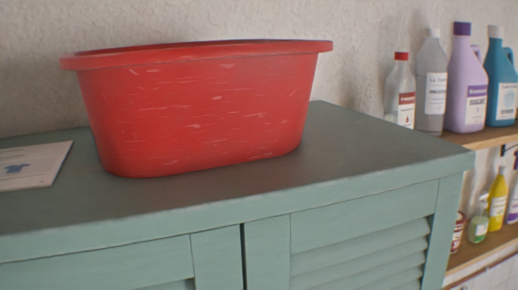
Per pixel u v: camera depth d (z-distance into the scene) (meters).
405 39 0.987
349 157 0.518
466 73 0.905
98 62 0.378
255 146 0.506
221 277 0.433
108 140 0.445
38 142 0.645
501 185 1.140
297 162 0.505
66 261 0.363
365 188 0.462
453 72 0.928
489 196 1.165
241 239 0.443
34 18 0.666
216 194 0.415
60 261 0.360
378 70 0.979
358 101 0.981
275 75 0.478
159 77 0.417
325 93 0.940
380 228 0.504
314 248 0.488
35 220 0.356
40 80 0.702
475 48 0.935
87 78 0.413
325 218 0.464
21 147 0.606
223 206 0.399
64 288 0.369
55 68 0.707
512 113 1.011
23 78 0.688
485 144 0.893
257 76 0.468
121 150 0.446
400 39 0.981
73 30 0.701
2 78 0.672
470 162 0.528
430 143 0.568
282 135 0.518
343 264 0.508
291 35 0.869
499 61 0.961
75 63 0.385
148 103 0.423
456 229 1.060
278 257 0.454
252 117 0.487
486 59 0.990
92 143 0.625
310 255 0.484
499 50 0.959
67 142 0.625
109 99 0.415
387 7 0.941
